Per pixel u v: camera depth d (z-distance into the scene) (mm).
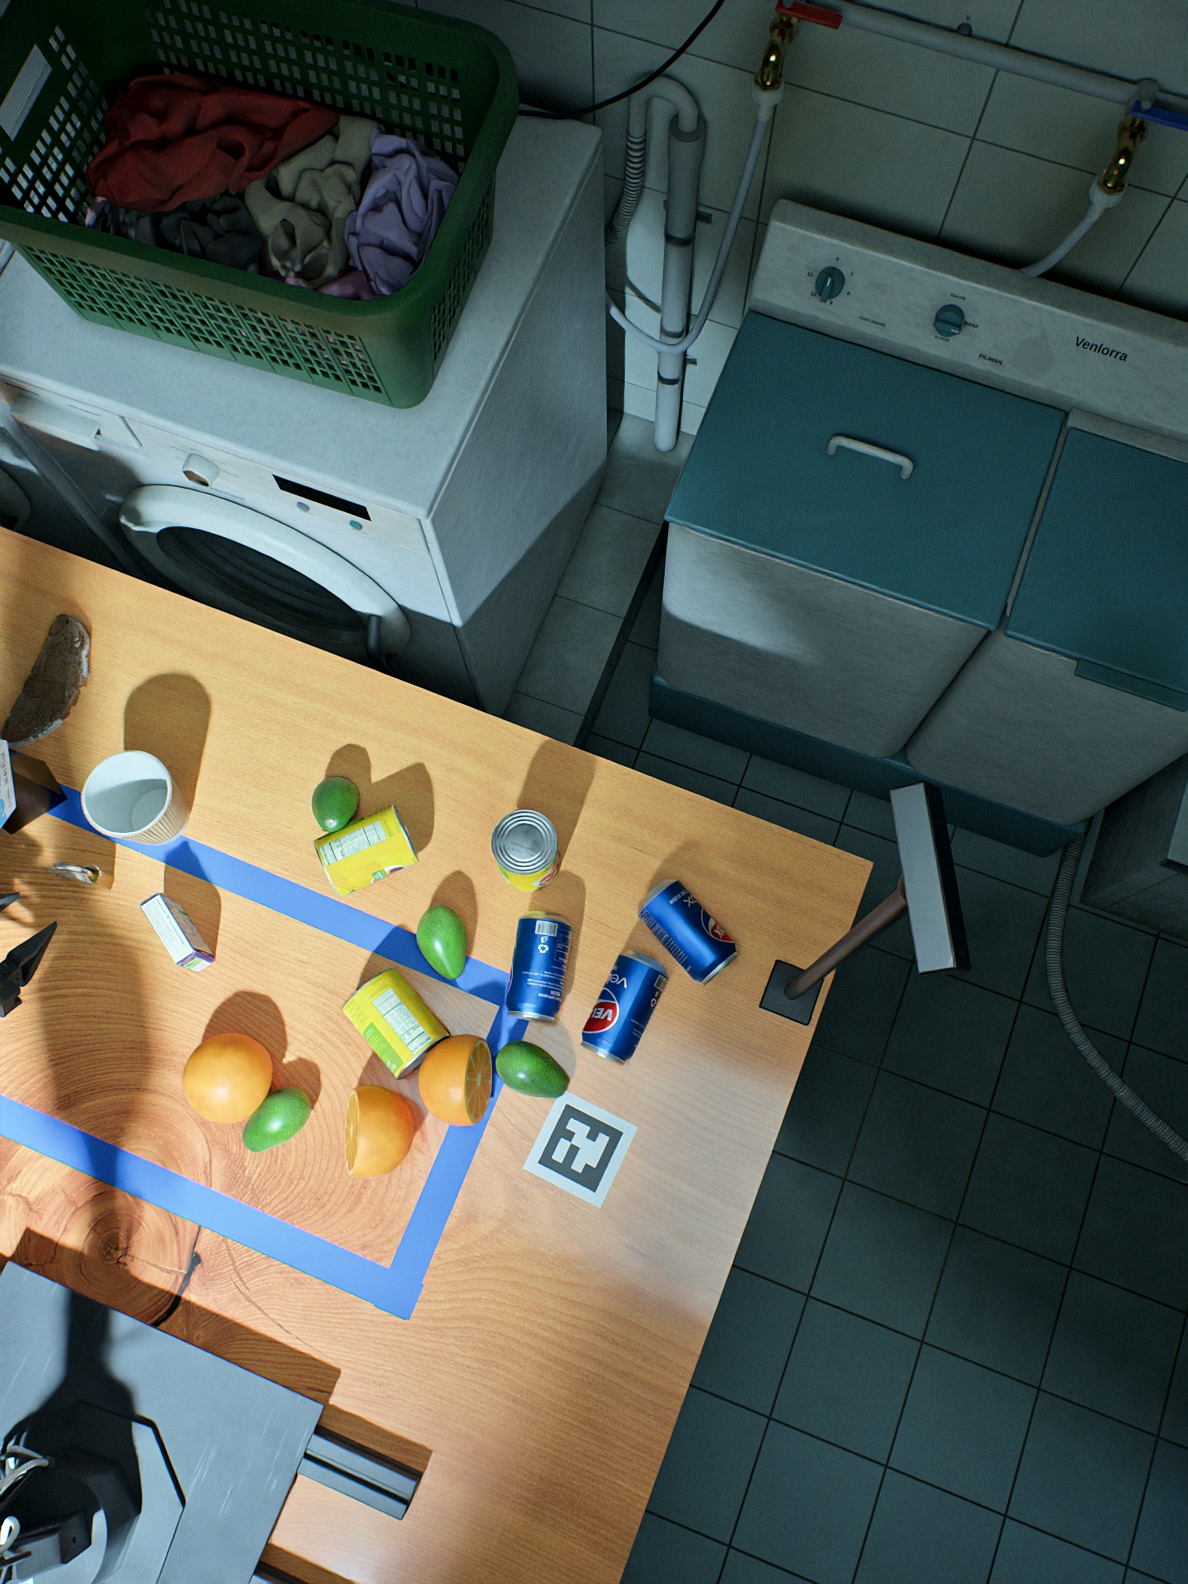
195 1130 1437
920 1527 2010
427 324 1304
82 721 1573
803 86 1553
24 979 1402
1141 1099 2188
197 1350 1331
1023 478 1615
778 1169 2161
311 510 1518
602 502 2345
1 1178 1424
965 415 1641
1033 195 1578
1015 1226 2133
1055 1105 2186
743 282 1930
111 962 1490
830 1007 2236
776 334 1676
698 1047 1458
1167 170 1474
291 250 1373
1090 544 1584
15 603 1618
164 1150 1431
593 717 2349
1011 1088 2195
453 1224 1407
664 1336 1373
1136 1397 2059
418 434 1427
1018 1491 2023
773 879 1511
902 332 1640
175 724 1571
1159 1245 2123
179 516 1611
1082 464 1615
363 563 1631
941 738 1952
